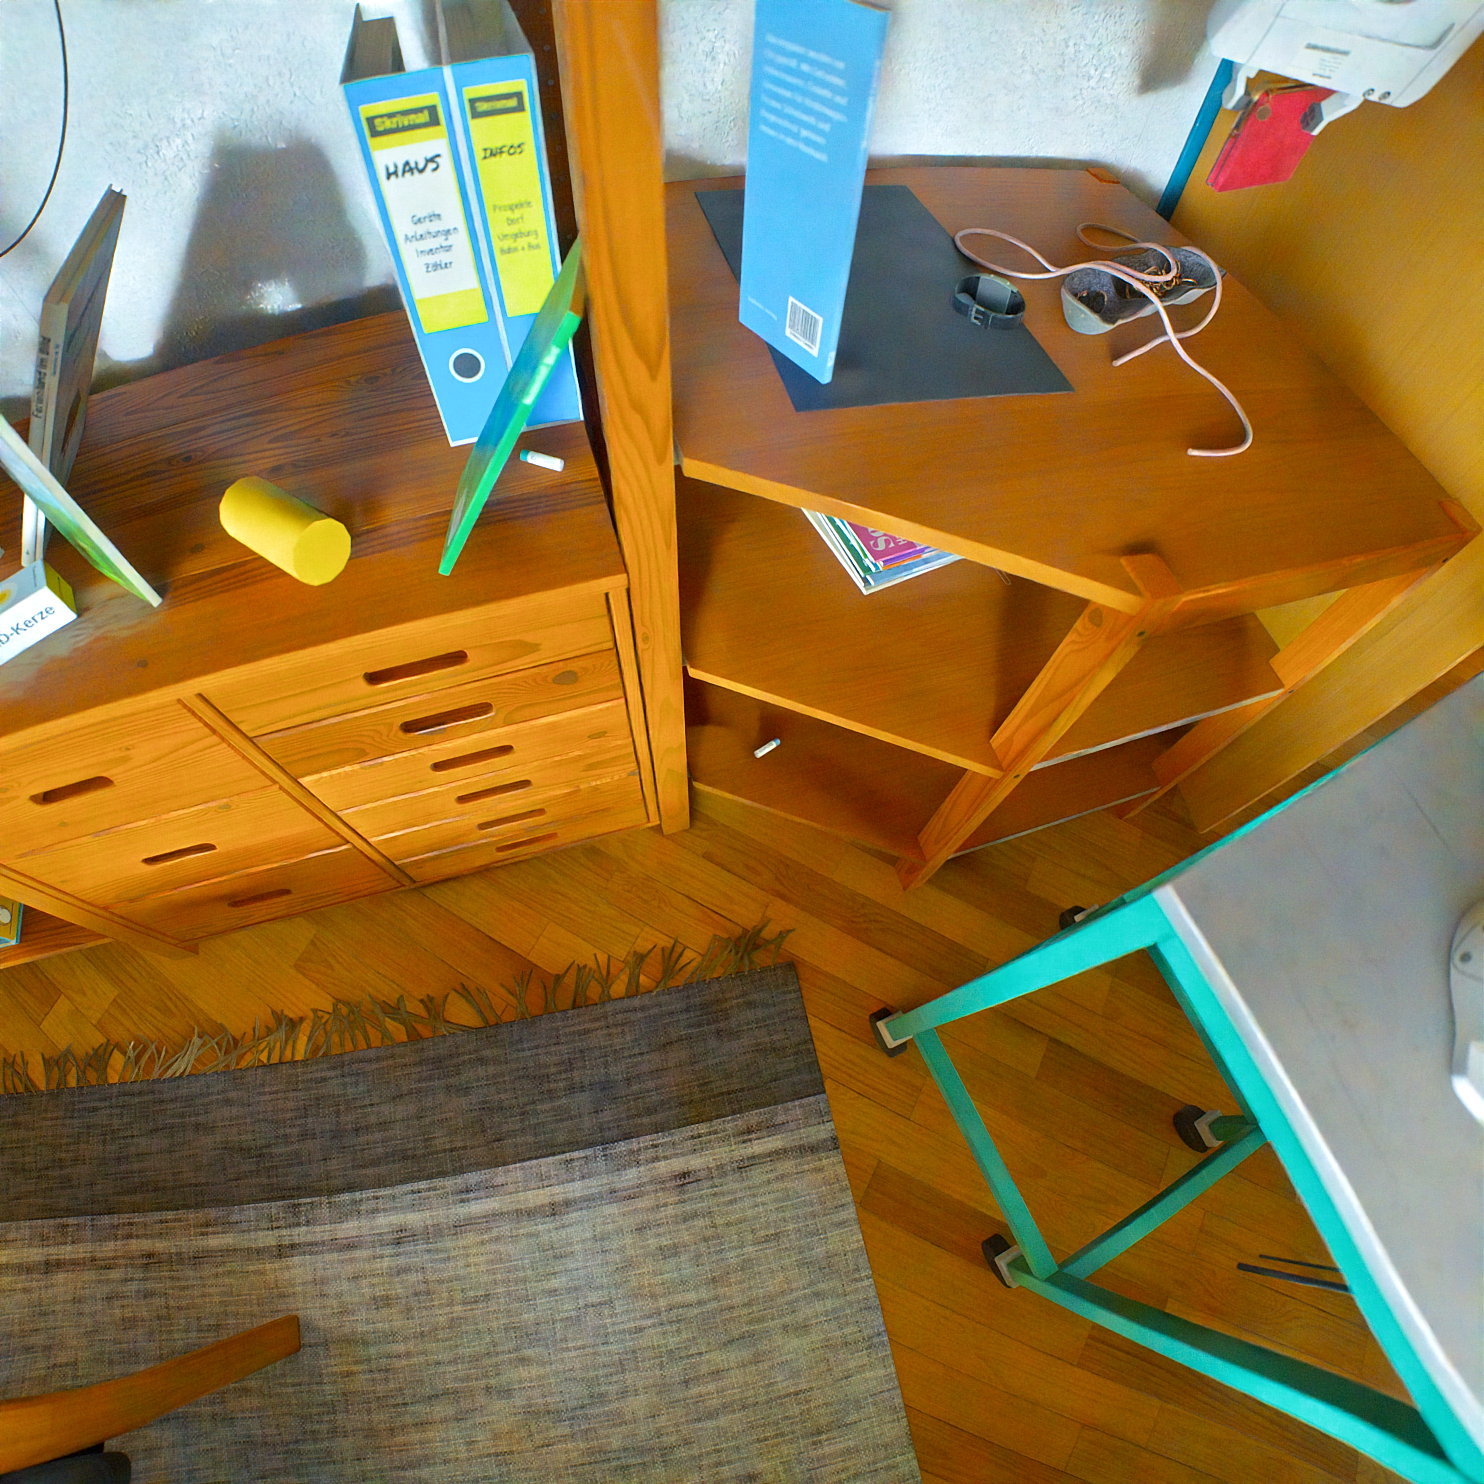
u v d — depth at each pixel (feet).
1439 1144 0.971
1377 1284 0.922
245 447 2.170
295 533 1.744
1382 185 2.142
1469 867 1.211
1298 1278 1.722
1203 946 1.140
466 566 1.945
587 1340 2.730
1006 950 3.607
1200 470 1.842
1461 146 1.865
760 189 1.650
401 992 3.393
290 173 2.205
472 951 3.506
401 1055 3.241
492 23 2.006
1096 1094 3.282
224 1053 3.195
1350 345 2.472
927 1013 2.567
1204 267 2.267
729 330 2.020
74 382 1.756
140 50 1.721
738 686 2.591
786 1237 2.960
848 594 2.785
